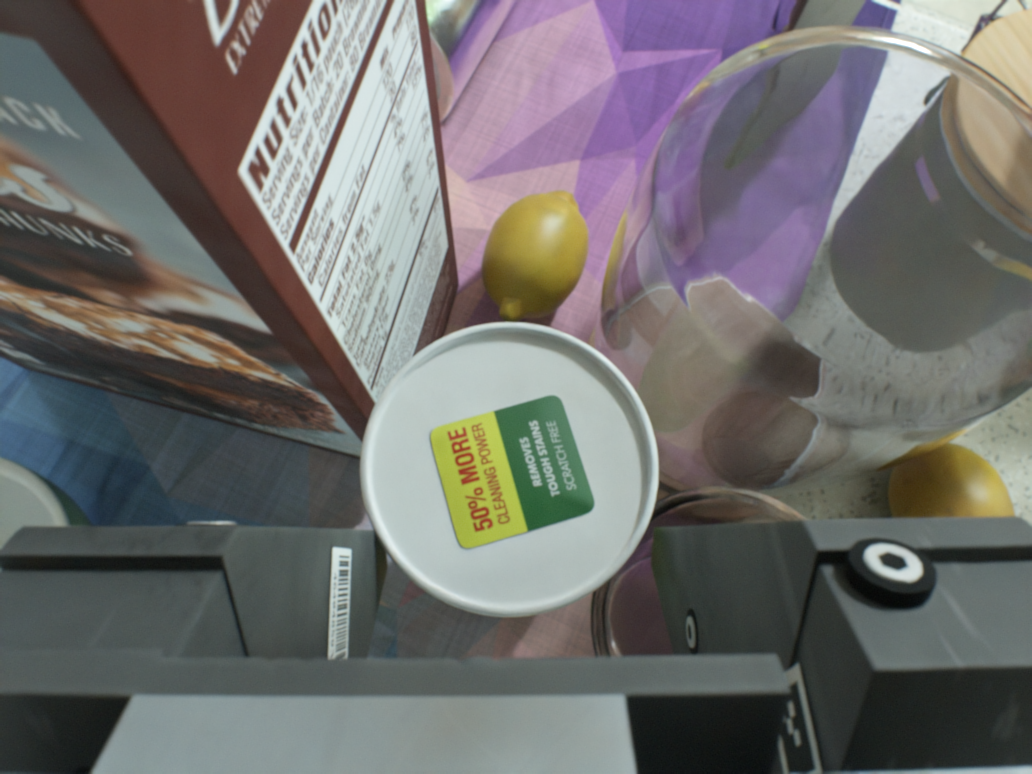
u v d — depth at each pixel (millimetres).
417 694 58
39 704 59
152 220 127
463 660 61
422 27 196
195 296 163
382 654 317
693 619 129
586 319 364
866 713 66
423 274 277
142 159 105
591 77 405
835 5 311
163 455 341
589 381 169
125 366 270
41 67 88
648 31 415
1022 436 352
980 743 69
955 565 76
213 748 54
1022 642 66
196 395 290
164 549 77
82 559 76
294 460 341
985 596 71
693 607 130
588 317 364
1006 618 69
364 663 61
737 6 422
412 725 56
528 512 160
